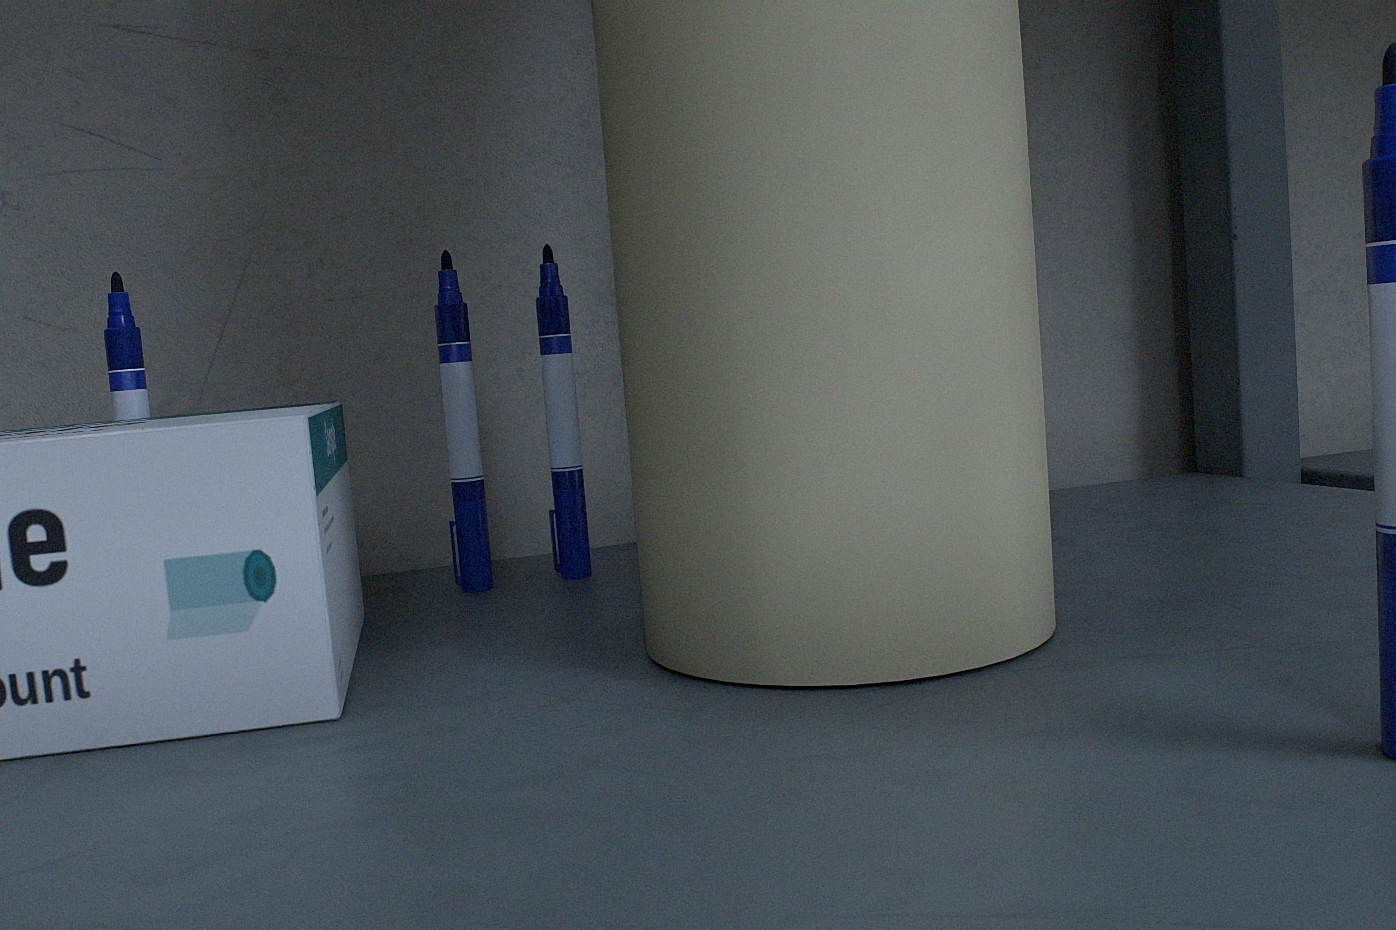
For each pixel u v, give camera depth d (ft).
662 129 1.061
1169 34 2.268
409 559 1.940
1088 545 1.615
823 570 1.040
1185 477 2.185
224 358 1.844
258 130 1.837
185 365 1.829
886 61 1.004
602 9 1.120
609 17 1.106
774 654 1.061
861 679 1.045
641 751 0.931
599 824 0.792
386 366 1.911
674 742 0.947
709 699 1.055
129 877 0.758
